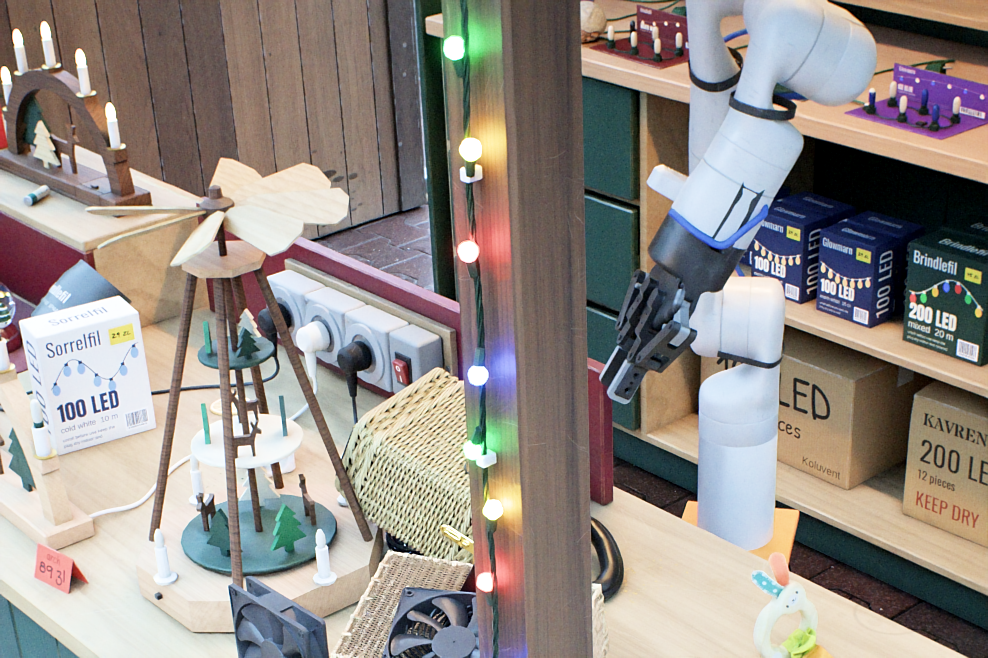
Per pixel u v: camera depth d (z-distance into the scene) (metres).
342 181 5.197
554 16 1.022
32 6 4.396
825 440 3.553
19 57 2.619
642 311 1.606
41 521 2.050
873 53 1.482
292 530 1.897
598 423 2.008
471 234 1.081
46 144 2.639
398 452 1.869
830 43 1.466
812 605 1.755
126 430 2.273
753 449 2.091
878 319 3.328
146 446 2.251
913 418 3.357
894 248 3.278
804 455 3.614
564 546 1.200
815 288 3.443
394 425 1.896
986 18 3.205
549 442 1.152
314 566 1.897
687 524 2.014
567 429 1.159
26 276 2.648
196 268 1.756
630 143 3.495
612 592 1.882
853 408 3.465
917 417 3.349
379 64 5.126
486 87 1.034
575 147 1.070
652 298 1.575
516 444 1.142
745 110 1.496
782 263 3.432
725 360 3.688
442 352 2.173
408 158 5.303
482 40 1.022
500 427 1.149
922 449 3.369
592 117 3.551
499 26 1.006
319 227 5.206
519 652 1.230
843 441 3.514
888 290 3.314
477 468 1.187
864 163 3.739
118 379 2.237
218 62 4.786
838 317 3.374
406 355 2.163
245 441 1.843
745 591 1.888
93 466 2.212
